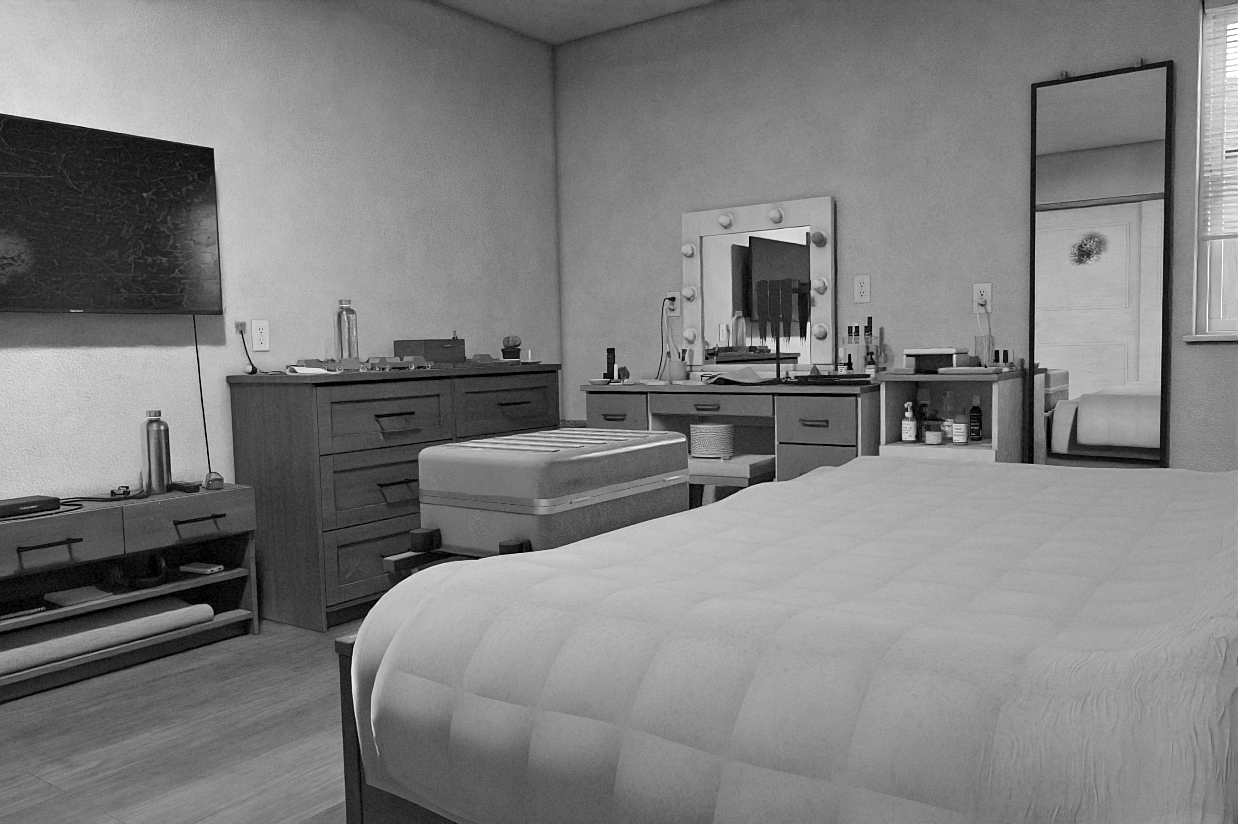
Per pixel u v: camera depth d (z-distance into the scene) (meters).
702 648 1.021
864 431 3.592
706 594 1.167
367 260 3.925
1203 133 3.321
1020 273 3.620
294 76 3.626
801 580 1.287
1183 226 3.301
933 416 3.545
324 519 3.214
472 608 1.213
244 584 3.227
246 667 2.883
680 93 4.425
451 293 4.310
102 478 3.087
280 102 3.580
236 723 2.447
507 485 1.902
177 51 3.254
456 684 1.135
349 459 3.291
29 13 2.880
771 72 4.153
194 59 3.304
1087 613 1.087
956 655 0.919
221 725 2.436
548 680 1.073
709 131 4.351
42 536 2.651
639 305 4.646
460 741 1.108
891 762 0.841
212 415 3.390
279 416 3.272
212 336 3.382
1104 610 1.098
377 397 3.383
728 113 4.289
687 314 4.419
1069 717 0.810
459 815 1.121
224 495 3.092
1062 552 1.404
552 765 1.030
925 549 1.460
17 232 2.765
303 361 3.445
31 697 2.672
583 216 4.804
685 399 3.983
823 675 0.933
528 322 4.736
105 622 2.966
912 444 3.574
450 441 3.674
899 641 0.958
